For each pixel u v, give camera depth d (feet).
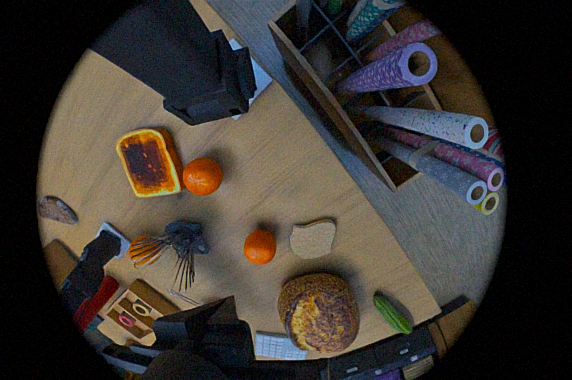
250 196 1.218
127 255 1.573
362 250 1.285
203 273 1.536
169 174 1.143
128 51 0.336
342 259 1.331
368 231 1.224
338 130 3.300
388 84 0.851
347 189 1.131
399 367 4.139
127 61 0.361
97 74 1.008
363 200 1.146
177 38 0.343
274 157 1.104
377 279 1.372
